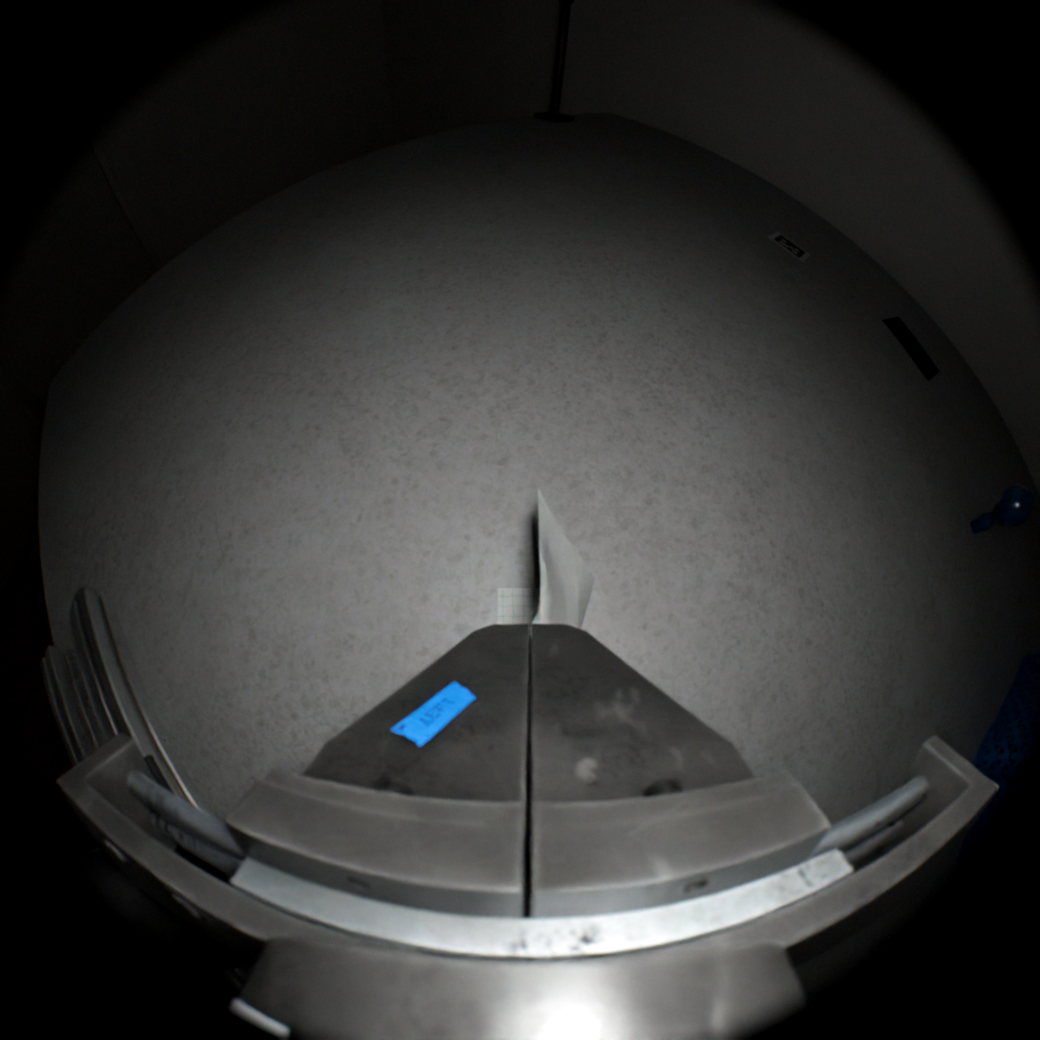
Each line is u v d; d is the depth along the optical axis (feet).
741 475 0.720
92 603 0.461
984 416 1.007
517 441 0.720
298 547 0.626
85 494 0.629
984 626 0.589
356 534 0.641
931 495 0.751
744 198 1.367
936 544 0.689
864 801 0.450
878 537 0.686
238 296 0.890
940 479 0.780
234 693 0.520
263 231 1.053
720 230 1.139
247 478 0.670
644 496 0.691
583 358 0.805
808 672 0.574
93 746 0.370
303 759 0.493
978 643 0.570
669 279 0.951
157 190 2.067
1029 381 0.796
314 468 0.683
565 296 0.883
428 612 0.601
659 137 1.722
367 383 0.759
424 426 0.724
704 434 0.750
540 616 0.354
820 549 0.668
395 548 0.636
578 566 0.564
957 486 0.781
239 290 0.902
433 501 0.670
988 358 1.094
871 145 0.894
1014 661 0.521
